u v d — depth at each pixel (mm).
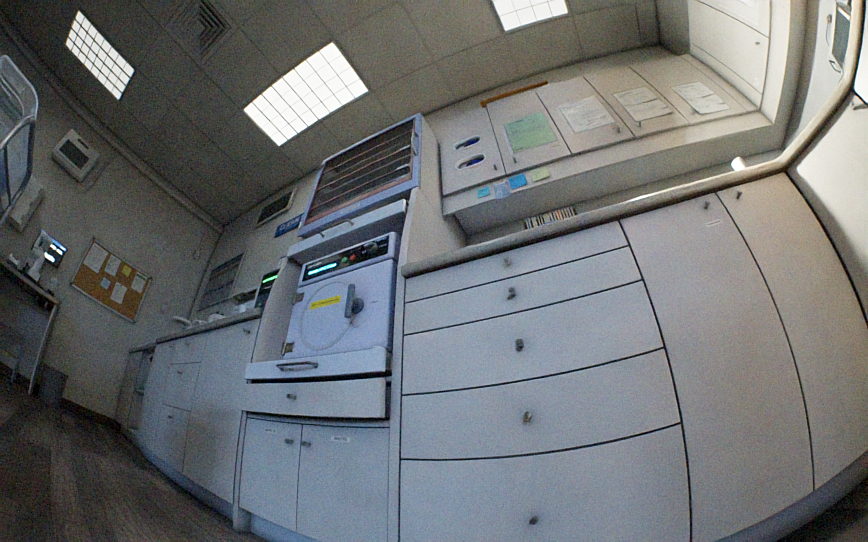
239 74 2174
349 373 784
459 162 1551
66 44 1143
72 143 1703
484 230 1684
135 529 366
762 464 264
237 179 3241
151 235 2807
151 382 1520
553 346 619
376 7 1841
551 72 2219
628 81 1302
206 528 609
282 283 1300
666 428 420
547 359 611
